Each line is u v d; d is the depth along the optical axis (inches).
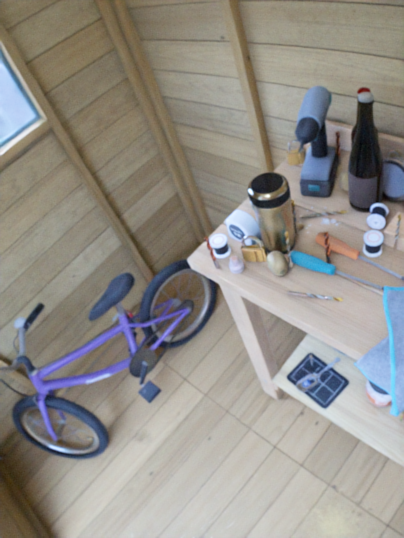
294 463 52.10
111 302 54.34
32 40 42.33
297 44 35.35
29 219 52.66
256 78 42.37
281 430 55.60
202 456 56.30
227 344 67.21
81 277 63.75
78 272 62.88
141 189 65.52
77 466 60.05
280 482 50.97
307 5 31.31
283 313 29.43
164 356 69.11
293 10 32.63
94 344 55.39
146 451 58.96
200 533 49.26
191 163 66.49
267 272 31.95
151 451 58.77
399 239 28.79
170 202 71.81
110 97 53.82
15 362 48.45
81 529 53.23
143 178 64.83
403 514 43.74
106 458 59.79
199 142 60.02
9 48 39.73
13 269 53.83
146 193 66.70
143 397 59.07
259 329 42.34
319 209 34.68
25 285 56.37
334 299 28.58
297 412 56.62
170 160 65.71
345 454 50.86
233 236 34.80
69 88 48.74
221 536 48.34
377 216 30.40
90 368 71.68
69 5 43.40
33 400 51.69
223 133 54.37
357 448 50.86
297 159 38.79
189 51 45.90
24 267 55.07
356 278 28.56
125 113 56.86
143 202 67.04
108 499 55.40
